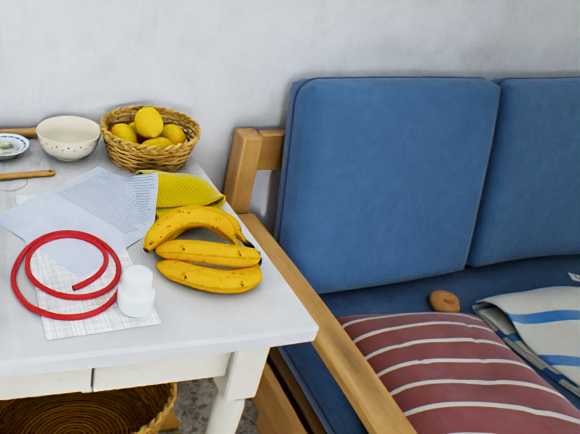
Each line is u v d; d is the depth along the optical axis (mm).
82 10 1150
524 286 1364
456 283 1393
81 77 1218
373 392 878
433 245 1326
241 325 741
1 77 1188
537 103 1279
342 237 1271
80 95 1237
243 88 1297
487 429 872
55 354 687
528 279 1392
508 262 1468
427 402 918
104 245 874
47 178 1076
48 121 1186
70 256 857
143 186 990
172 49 1223
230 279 776
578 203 1388
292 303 782
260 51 1260
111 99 1255
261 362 815
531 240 1404
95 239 888
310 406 1188
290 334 735
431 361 996
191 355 721
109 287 786
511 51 1380
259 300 786
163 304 773
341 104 1174
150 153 1058
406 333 1070
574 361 1121
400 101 1199
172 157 1074
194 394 1571
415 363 996
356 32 1277
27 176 1070
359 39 1287
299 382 1212
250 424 1479
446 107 1226
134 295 725
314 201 1229
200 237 918
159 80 1252
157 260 860
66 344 702
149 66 1232
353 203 1250
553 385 1093
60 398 1252
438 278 1411
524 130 1293
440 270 1358
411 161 1243
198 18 1199
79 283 790
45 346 698
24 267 834
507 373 970
